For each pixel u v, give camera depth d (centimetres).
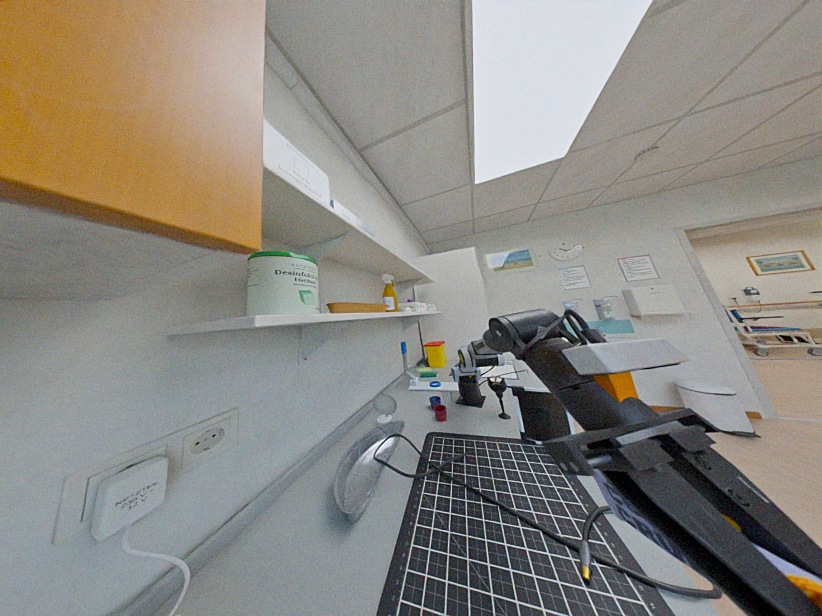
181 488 26.3
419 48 66.9
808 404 147.5
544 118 93.1
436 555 24.0
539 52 68.6
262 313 27.6
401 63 70.5
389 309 73.6
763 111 102.7
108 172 7.9
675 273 163.5
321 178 40.5
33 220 7.8
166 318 28.4
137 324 25.9
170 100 10.3
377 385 75.7
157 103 9.8
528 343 20.0
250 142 14.1
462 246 236.2
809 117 109.0
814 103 100.7
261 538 27.9
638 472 11.4
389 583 21.8
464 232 226.4
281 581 23.0
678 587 19.4
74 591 19.0
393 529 27.6
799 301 290.0
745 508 10.6
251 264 29.8
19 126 6.4
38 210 7.4
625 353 13.4
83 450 20.8
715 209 160.2
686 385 139.7
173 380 27.7
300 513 31.1
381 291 96.9
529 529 25.9
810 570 9.0
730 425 124.4
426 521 28.0
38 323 20.1
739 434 119.5
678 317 159.1
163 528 24.4
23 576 17.2
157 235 10.1
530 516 27.5
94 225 8.5
